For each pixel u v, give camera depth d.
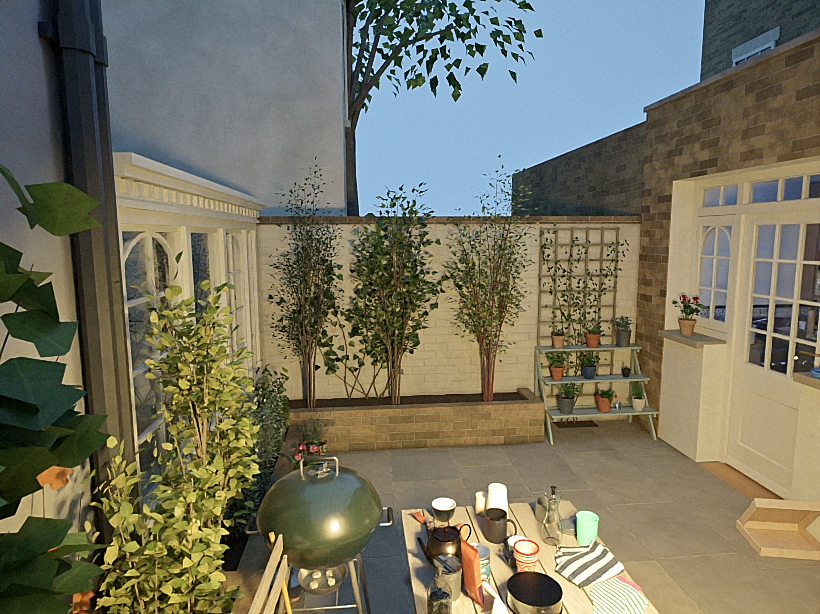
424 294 4.899
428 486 3.882
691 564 2.951
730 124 3.795
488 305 4.850
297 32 5.402
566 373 5.134
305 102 5.497
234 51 5.364
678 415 4.503
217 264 3.528
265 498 1.999
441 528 1.792
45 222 0.999
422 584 1.661
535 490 3.814
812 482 3.170
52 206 0.977
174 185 2.441
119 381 1.819
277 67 5.425
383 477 4.029
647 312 4.939
